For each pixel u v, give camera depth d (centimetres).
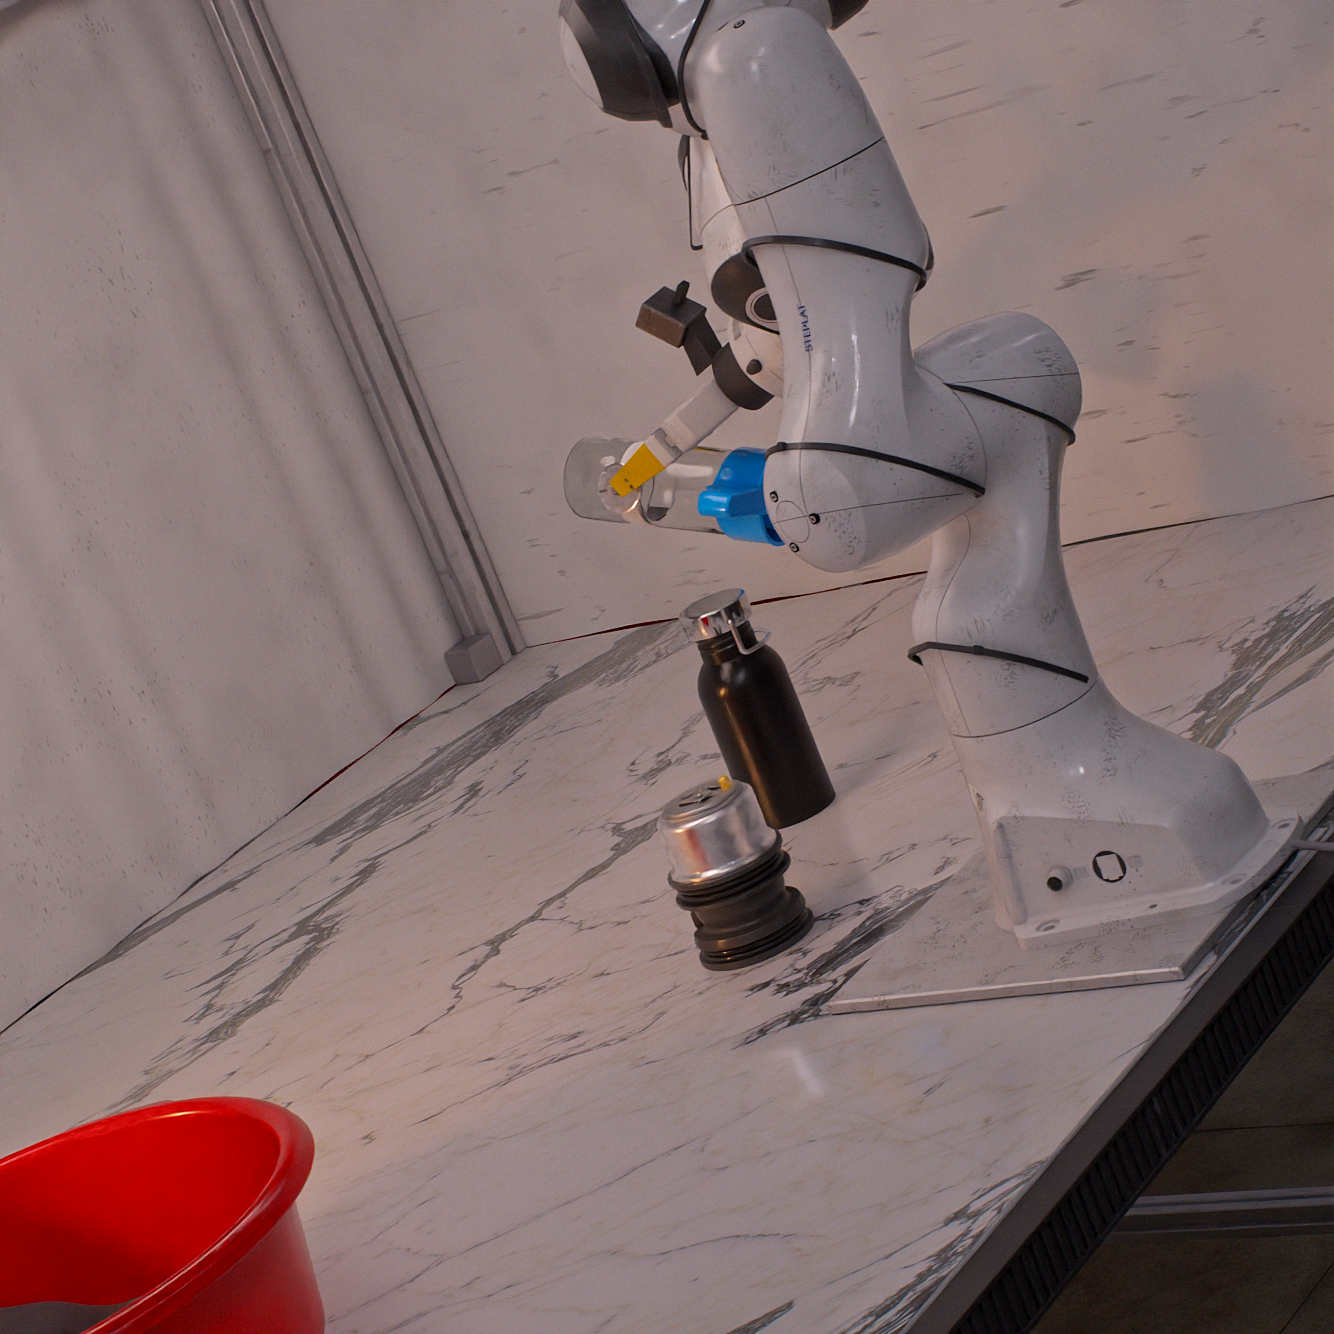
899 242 244.3
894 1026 252.4
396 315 375.5
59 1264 252.7
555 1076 268.1
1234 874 248.9
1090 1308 401.4
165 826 349.6
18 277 343.9
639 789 324.5
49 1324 242.6
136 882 345.4
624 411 365.2
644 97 248.9
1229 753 276.4
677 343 302.2
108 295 352.3
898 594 350.1
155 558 352.4
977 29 325.8
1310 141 312.6
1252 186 317.7
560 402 369.7
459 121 361.1
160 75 361.1
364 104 366.1
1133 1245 411.2
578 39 249.0
